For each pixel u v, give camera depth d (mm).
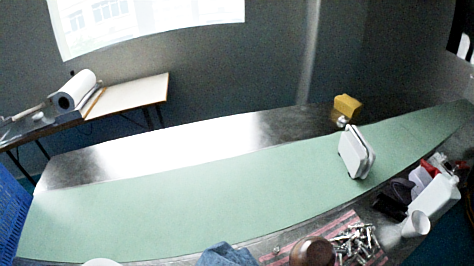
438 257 721
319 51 1474
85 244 383
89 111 985
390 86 2327
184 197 531
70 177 577
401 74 2225
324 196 513
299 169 600
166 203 514
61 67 1059
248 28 1382
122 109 974
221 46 1430
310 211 479
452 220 896
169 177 590
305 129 768
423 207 353
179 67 1447
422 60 1886
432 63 1718
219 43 1409
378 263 328
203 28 1288
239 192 542
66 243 371
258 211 492
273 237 433
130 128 1660
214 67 1536
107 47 1132
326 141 702
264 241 426
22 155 1316
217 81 1629
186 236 437
